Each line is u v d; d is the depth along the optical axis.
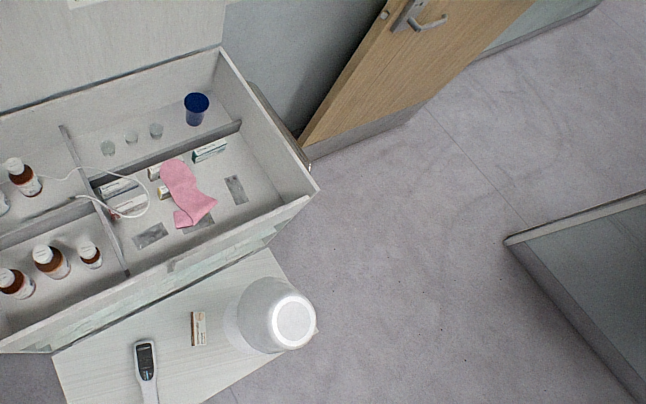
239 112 1.034
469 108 2.380
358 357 1.702
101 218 0.861
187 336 1.128
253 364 1.115
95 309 0.818
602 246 1.620
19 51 0.743
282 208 0.867
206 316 1.157
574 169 2.265
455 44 1.510
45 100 0.973
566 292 1.828
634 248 1.524
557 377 1.754
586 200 2.181
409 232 1.983
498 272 1.941
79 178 0.978
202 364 1.101
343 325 1.753
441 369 1.716
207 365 1.101
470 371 1.726
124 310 1.134
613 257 1.600
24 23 0.704
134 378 1.068
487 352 1.769
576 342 1.831
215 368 1.100
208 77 1.076
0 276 0.731
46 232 0.912
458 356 1.748
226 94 1.062
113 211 0.893
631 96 2.572
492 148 2.267
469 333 1.797
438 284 1.881
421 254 1.939
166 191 0.937
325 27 1.303
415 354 1.732
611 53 2.734
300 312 0.834
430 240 1.976
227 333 1.126
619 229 1.543
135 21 0.814
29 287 0.813
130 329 1.120
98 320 1.090
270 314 0.815
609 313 1.700
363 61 1.279
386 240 1.951
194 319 1.129
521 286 1.922
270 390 1.611
